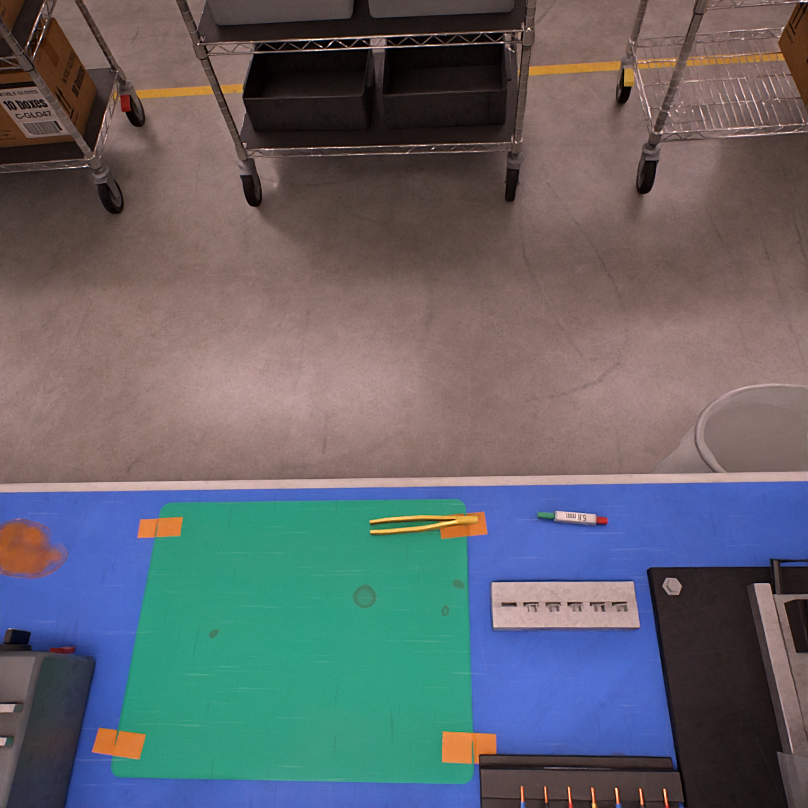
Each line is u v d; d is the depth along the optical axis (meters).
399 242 1.982
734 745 0.559
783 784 0.543
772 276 1.823
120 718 0.614
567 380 1.721
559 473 1.604
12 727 0.527
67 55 1.947
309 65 2.031
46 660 0.559
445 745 0.584
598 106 2.190
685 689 0.581
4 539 0.708
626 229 1.939
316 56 2.001
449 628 0.630
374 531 0.668
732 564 0.639
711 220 1.931
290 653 0.630
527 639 0.622
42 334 1.921
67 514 0.716
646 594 0.632
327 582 0.659
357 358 1.801
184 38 2.537
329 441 1.691
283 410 1.743
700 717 0.570
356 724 0.597
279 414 1.738
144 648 0.642
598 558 0.652
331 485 0.711
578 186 2.032
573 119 2.170
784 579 0.618
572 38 2.362
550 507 0.679
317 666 0.623
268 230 2.044
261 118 1.908
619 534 0.661
